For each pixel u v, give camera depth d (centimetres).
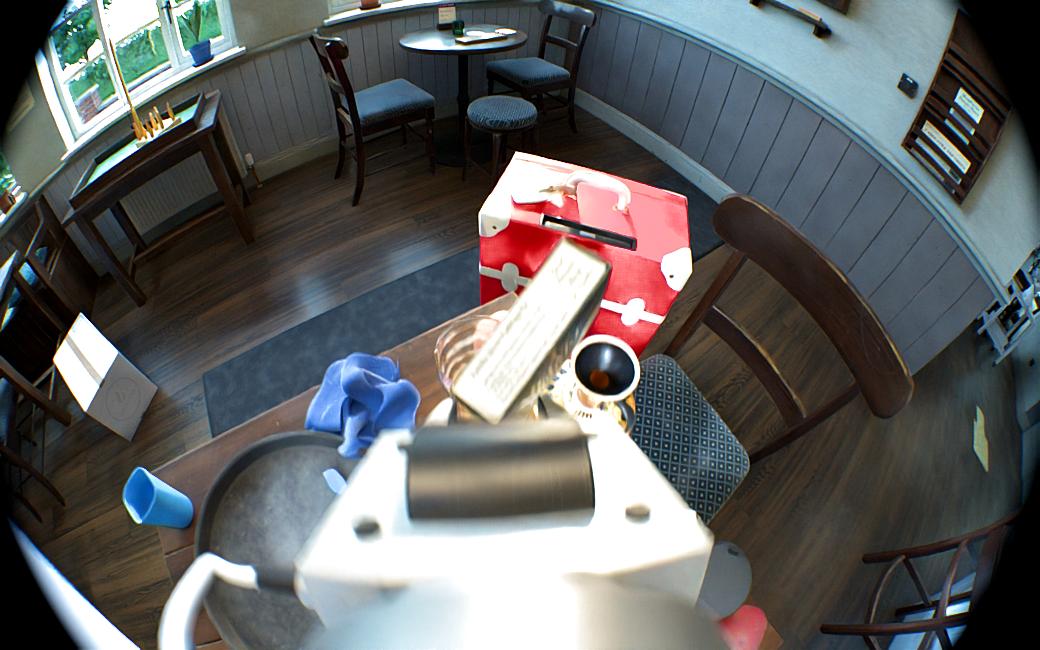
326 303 149.4
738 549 30.7
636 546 6.2
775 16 119.2
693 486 68.4
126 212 138.7
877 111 100.6
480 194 196.7
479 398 19.2
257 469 40.8
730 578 28.8
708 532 104.7
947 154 74.5
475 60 229.0
